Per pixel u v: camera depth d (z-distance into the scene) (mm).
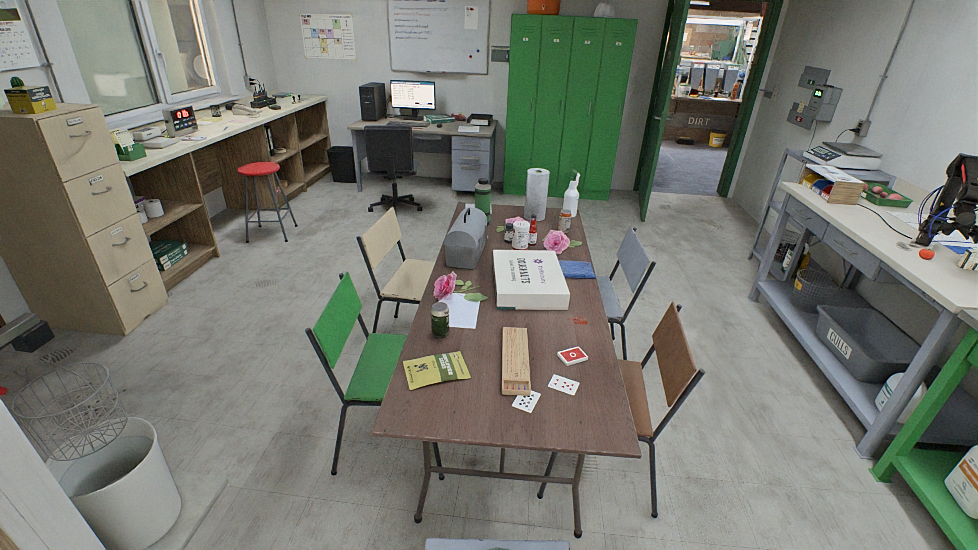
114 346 2638
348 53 5019
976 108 2361
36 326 1256
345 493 1886
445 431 1278
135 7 3394
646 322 3052
